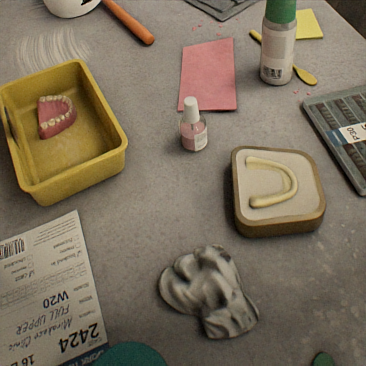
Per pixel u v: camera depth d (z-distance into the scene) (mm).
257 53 689
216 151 544
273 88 624
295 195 459
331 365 358
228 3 798
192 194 499
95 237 467
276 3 552
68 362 378
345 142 522
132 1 844
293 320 390
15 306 417
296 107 592
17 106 619
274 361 367
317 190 461
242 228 445
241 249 444
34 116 613
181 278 415
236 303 392
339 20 741
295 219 437
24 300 421
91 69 691
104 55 717
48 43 756
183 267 414
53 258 452
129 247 455
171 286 401
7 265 450
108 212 489
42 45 753
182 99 618
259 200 451
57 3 788
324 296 403
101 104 561
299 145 541
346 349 369
